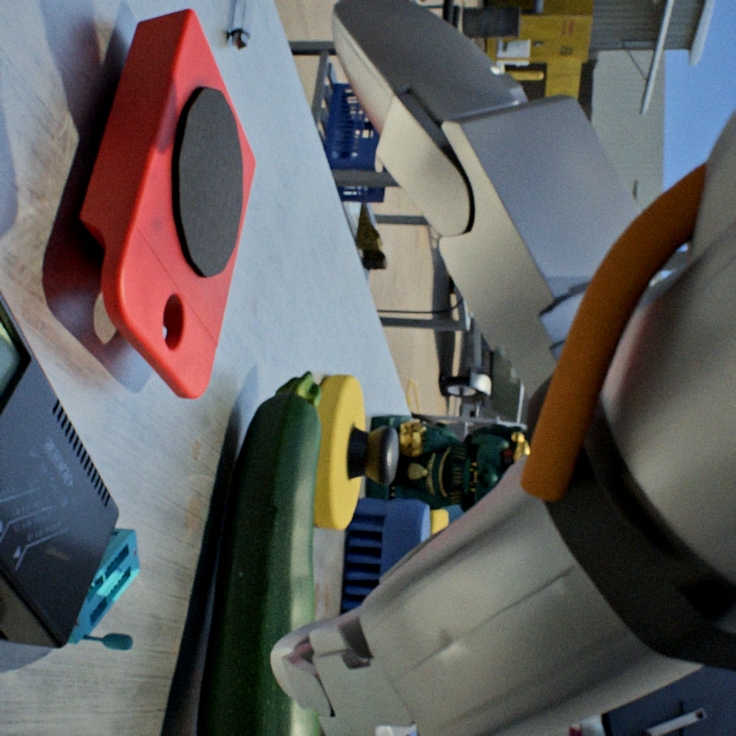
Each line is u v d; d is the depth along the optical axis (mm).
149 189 252
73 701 273
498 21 10468
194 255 282
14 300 228
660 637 115
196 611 374
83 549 220
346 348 645
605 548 116
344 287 624
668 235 101
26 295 233
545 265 140
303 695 224
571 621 127
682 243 102
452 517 1116
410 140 157
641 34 14611
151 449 318
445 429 843
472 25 10542
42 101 234
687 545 108
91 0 256
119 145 256
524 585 131
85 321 265
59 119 243
